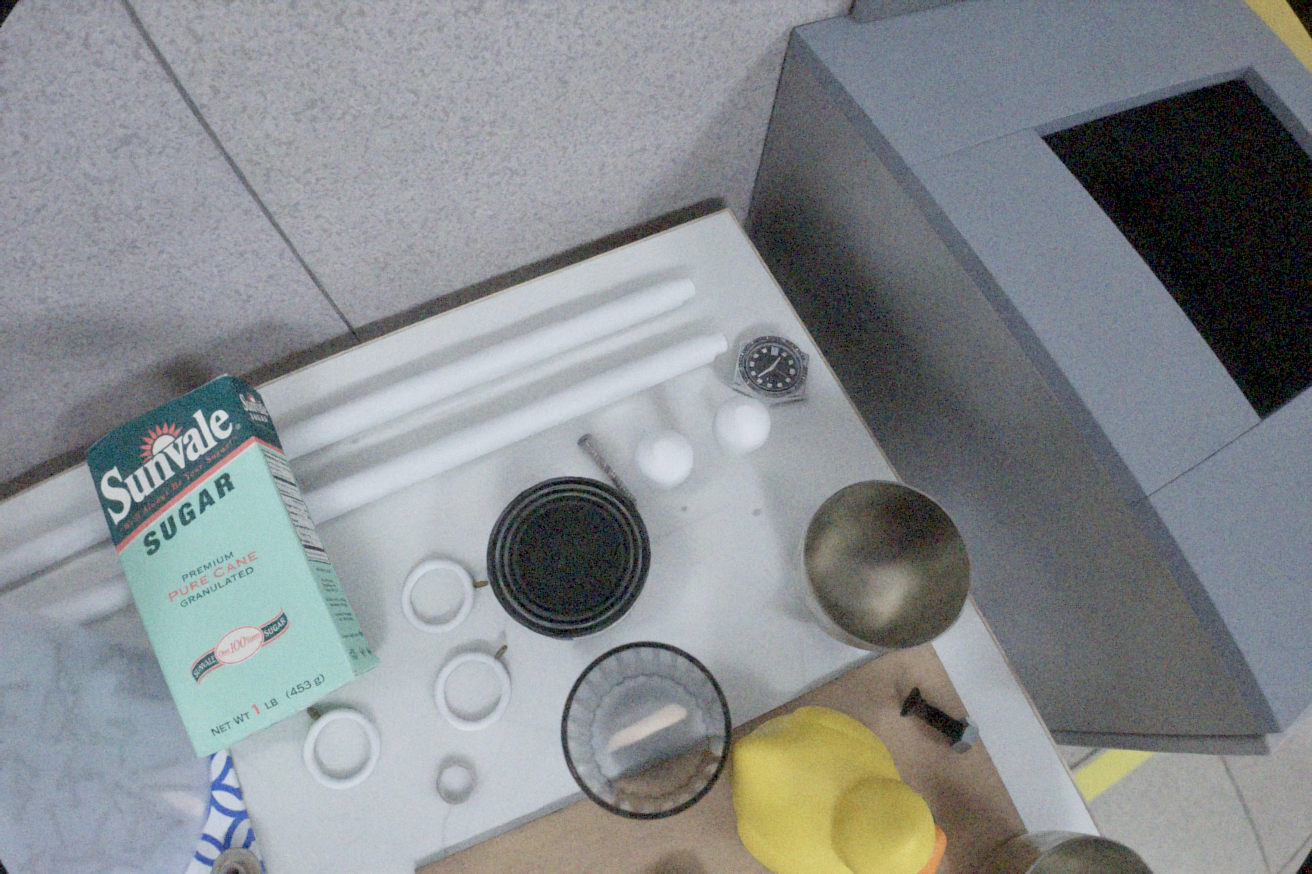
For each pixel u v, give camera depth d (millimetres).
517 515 351
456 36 297
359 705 342
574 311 432
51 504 374
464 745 337
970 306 339
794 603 368
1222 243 553
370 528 377
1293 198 471
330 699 343
